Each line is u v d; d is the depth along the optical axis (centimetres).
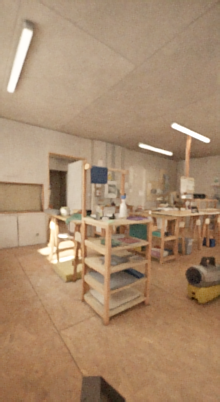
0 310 164.6
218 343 133.8
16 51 184.6
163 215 307.7
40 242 391.1
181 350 126.7
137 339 135.4
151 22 150.5
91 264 167.4
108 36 164.8
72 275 221.7
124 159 521.2
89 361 116.2
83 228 177.6
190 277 195.9
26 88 249.1
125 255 188.9
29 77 225.5
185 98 262.7
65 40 170.3
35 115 332.9
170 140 453.8
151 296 195.2
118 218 176.0
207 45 171.4
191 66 199.1
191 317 162.4
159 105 284.5
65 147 422.3
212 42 168.0
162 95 256.7
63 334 138.3
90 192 471.7
